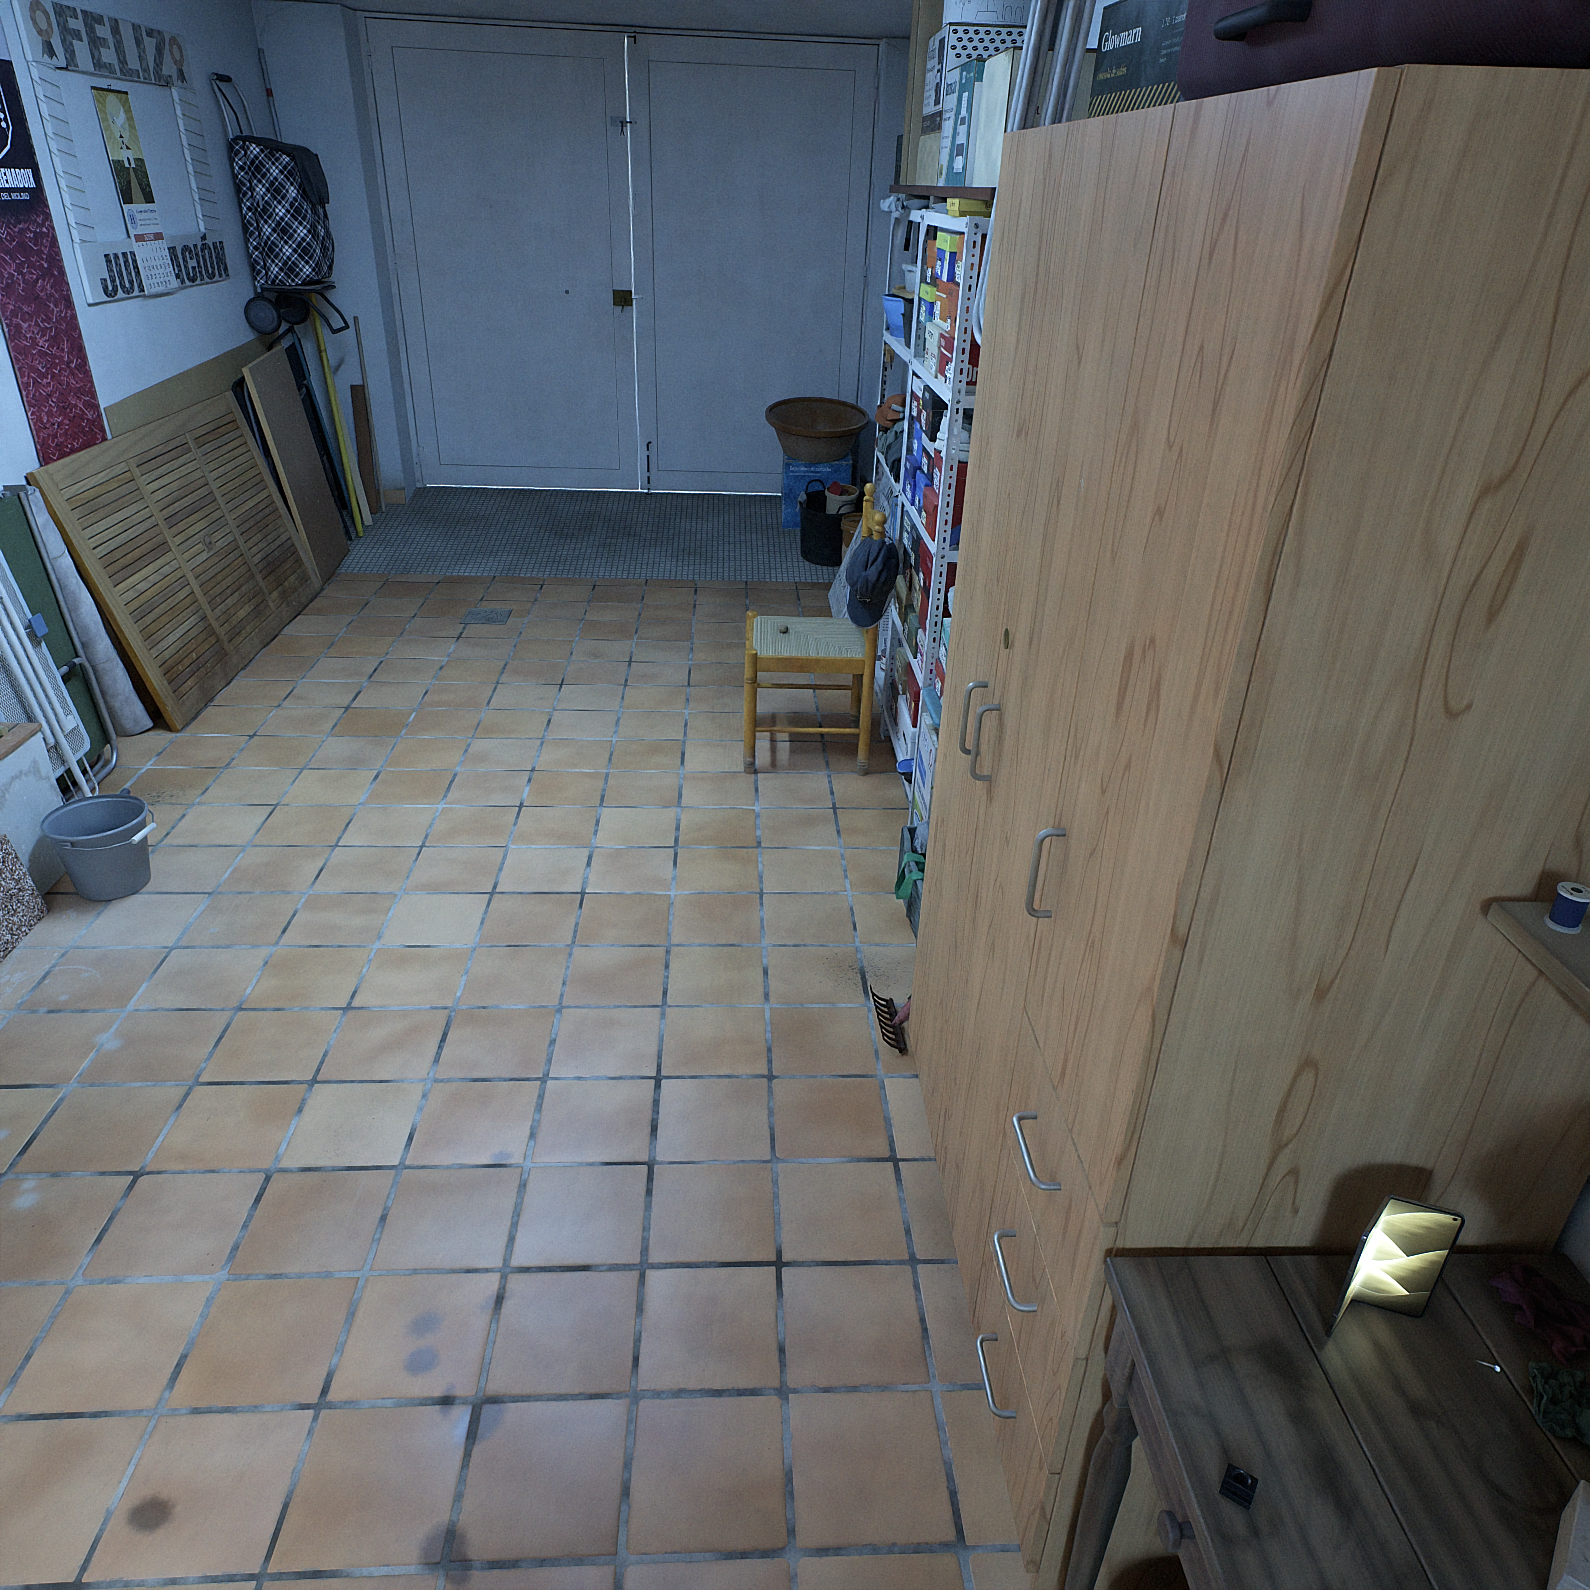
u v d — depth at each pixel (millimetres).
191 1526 1750
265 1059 2651
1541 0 806
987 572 1923
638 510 6671
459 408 6621
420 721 4301
